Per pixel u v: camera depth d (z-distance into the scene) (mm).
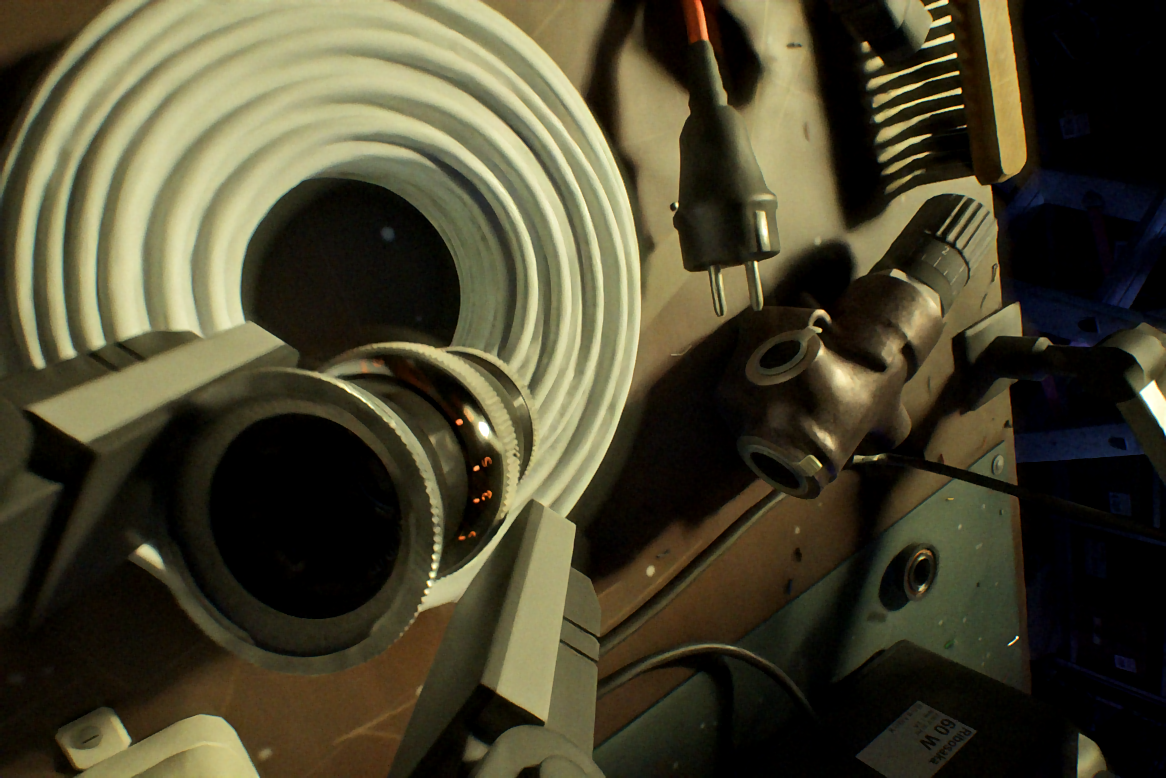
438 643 250
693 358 296
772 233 246
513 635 64
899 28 275
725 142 243
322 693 230
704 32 252
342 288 218
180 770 183
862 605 376
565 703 66
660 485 295
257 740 220
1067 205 1528
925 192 366
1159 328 1166
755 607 335
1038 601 2402
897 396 285
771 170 307
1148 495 2142
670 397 292
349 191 215
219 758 190
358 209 217
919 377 382
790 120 309
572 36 249
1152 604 2279
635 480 287
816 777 315
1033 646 2426
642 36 264
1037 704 323
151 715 203
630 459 285
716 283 252
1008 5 1651
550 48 245
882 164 345
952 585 422
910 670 363
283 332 210
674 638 309
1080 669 2464
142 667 201
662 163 276
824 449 261
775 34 299
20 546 54
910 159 356
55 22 172
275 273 207
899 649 380
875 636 386
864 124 335
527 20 239
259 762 221
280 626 69
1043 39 1592
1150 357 341
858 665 381
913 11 275
